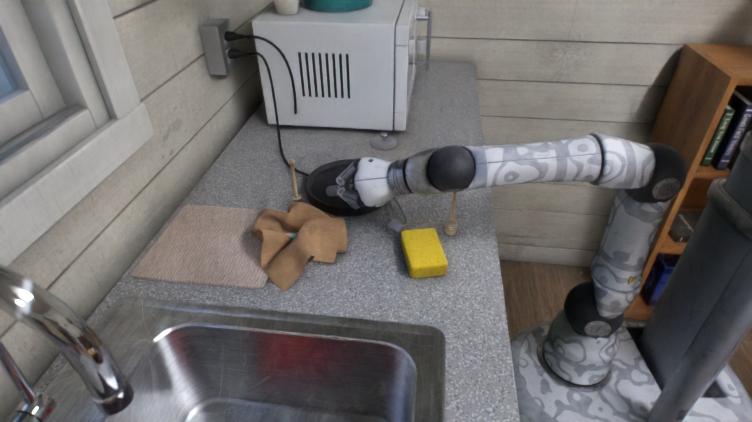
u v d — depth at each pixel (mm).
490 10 1495
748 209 765
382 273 758
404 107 1106
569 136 1713
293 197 892
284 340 667
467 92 1374
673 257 1920
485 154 694
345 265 774
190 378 721
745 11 1405
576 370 961
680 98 1458
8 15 589
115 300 715
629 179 697
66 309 305
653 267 1923
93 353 318
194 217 878
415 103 1312
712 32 1450
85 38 660
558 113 1665
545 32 1512
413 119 1227
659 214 742
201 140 1034
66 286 669
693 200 1754
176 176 941
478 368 612
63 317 302
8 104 598
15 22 599
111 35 702
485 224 861
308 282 743
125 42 762
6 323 576
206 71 1037
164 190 902
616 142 692
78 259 689
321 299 713
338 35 1026
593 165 686
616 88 1587
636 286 844
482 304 702
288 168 1029
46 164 619
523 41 1538
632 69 1545
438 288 730
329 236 789
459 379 599
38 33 629
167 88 890
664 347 985
